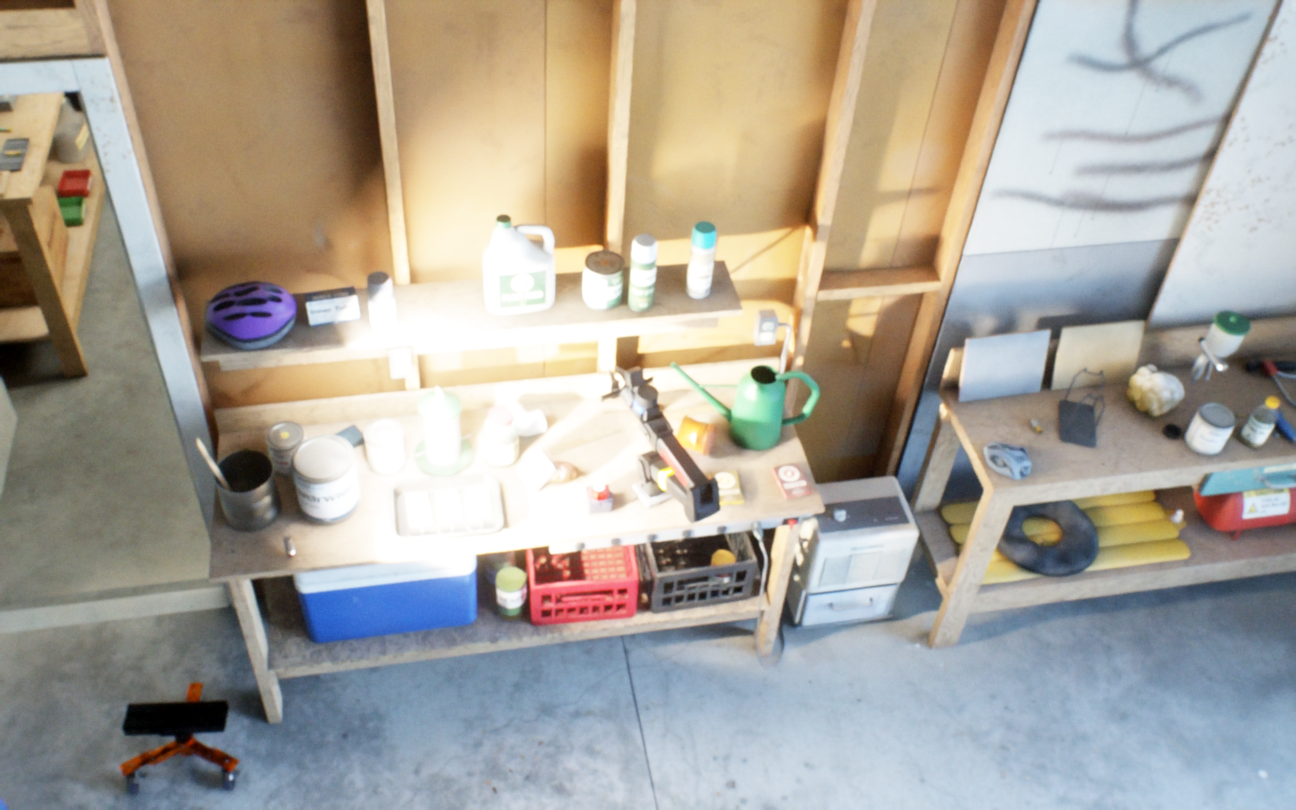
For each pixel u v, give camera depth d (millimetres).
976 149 3484
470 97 3146
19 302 4922
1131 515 4309
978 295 3843
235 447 3606
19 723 3872
